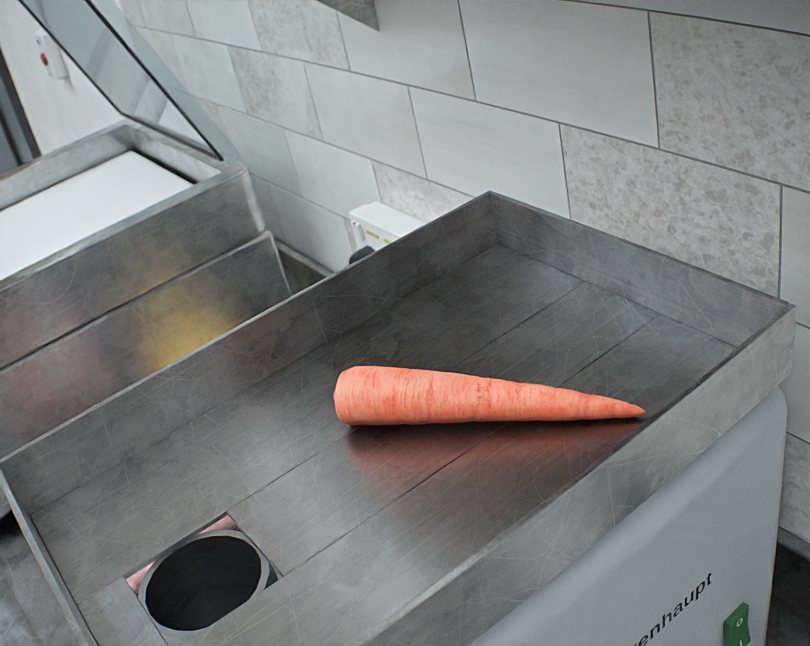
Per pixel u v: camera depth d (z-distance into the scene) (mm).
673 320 525
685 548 481
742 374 433
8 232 1138
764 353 440
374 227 937
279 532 441
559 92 661
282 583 412
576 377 498
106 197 1164
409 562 409
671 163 603
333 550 424
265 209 1279
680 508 462
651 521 451
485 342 544
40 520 481
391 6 782
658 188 626
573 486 373
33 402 958
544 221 585
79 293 951
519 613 412
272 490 468
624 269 542
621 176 651
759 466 505
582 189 695
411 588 395
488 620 370
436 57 766
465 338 551
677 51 550
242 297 1083
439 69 771
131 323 1002
